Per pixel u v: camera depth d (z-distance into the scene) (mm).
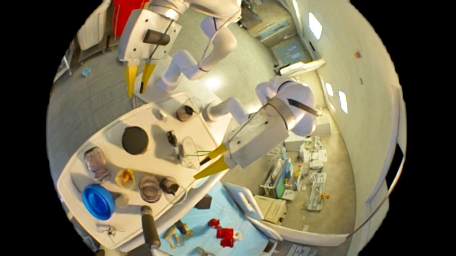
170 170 390
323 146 2774
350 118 1471
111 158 234
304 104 160
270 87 372
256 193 2235
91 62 386
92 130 542
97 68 500
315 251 495
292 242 966
